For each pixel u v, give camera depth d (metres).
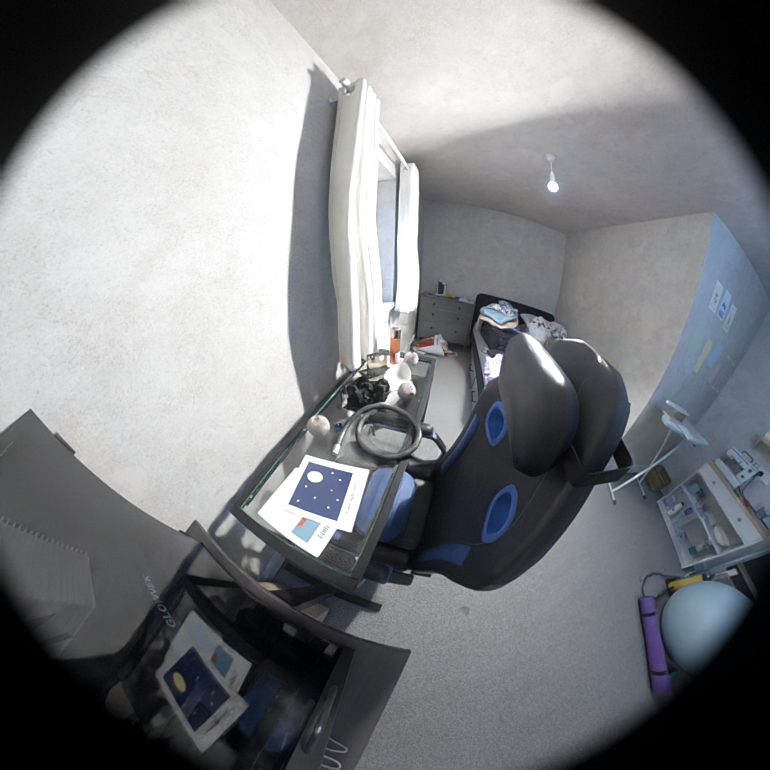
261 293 0.439
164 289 0.173
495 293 2.425
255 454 0.522
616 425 0.096
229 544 0.347
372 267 0.684
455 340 2.766
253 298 0.419
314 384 0.807
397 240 1.261
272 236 0.391
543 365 0.179
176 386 0.252
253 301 0.422
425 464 0.756
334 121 0.251
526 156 0.392
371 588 0.558
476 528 0.275
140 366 0.157
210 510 0.315
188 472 0.271
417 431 0.561
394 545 0.492
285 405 0.649
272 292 0.476
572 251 1.334
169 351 0.224
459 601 0.442
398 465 0.488
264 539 0.270
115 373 0.100
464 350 2.796
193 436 0.300
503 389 0.281
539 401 0.159
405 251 1.272
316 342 0.758
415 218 1.189
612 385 0.111
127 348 0.122
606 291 0.873
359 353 0.762
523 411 0.183
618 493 0.563
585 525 0.537
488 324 1.740
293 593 0.264
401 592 0.536
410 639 0.274
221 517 0.349
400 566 0.408
